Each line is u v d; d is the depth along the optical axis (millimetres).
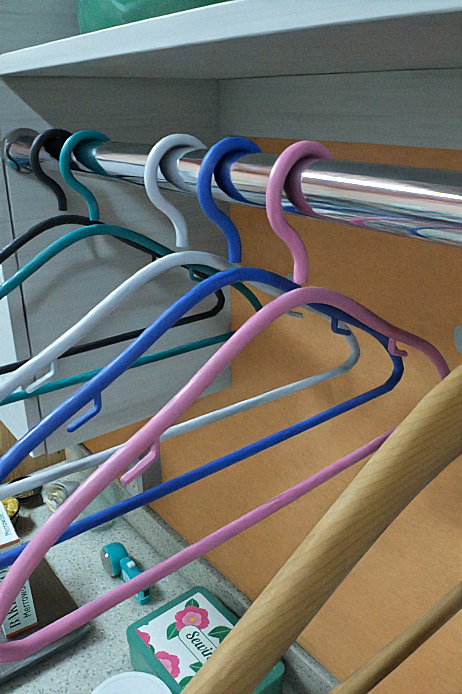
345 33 273
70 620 288
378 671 271
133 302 763
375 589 778
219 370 304
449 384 230
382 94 561
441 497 652
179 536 1209
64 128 635
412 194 244
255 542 990
